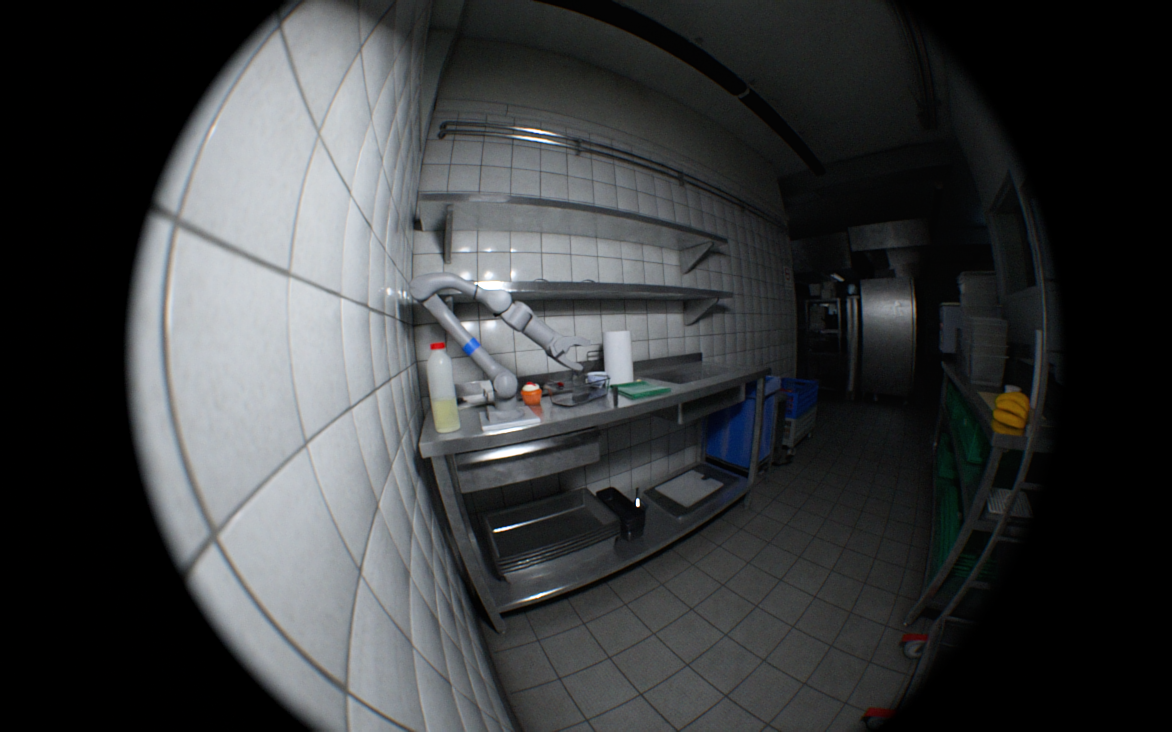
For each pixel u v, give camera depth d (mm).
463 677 260
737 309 2056
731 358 2037
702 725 284
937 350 4215
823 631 478
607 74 1379
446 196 790
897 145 1246
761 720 229
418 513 536
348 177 236
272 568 56
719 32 891
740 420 1630
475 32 857
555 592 823
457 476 666
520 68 1093
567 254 1349
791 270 2623
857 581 621
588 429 836
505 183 1164
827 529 1040
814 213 3672
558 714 380
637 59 1264
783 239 2532
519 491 1283
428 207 805
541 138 1222
